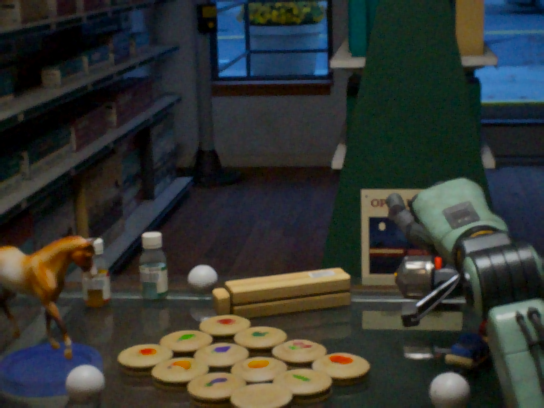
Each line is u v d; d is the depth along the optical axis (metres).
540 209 5.760
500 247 1.029
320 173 6.851
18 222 3.710
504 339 0.984
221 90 7.021
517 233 5.295
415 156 3.035
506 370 0.982
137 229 5.118
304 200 6.124
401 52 2.965
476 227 1.111
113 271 4.695
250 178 6.762
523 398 0.962
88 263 1.262
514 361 0.976
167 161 6.016
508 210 5.758
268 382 1.178
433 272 1.389
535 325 0.981
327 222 5.616
